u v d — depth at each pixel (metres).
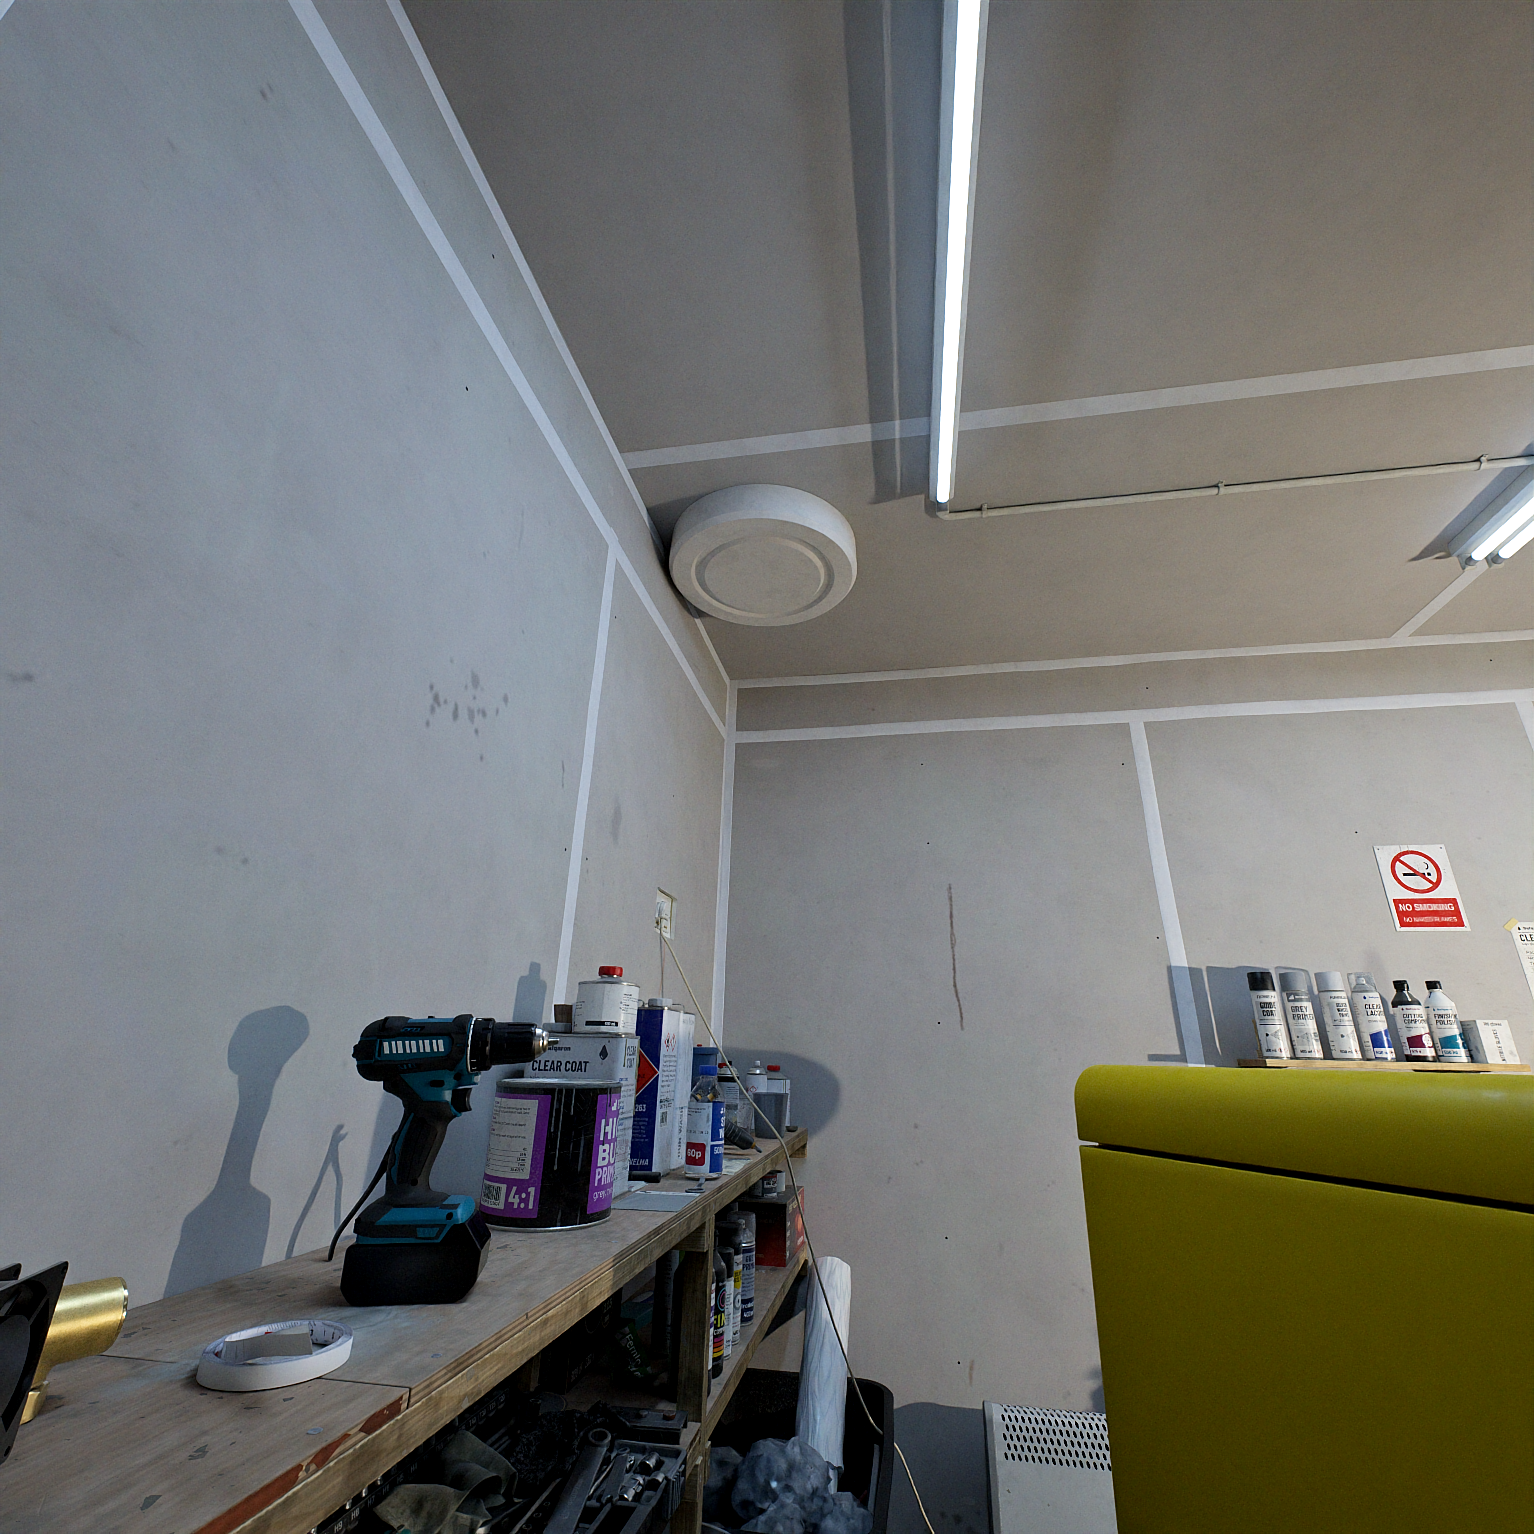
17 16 0.589
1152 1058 2.268
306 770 0.843
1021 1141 2.248
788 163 1.259
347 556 0.921
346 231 0.944
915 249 1.388
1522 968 2.189
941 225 1.307
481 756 1.197
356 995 0.904
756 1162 1.591
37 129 0.600
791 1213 2.073
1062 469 1.896
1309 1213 1.004
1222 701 2.627
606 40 1.111
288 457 0.837
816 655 2.801
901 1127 2.316
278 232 0.837
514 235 1.379
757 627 2.626
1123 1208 1.265
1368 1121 0.960
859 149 1.237
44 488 0.594
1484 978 2.196
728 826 2.773
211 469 0.741
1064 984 2.384
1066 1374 2.031
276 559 0.815
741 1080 2.446
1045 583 2.350
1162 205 1.308
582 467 1.643
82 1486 0.378
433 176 1.135
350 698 0.916
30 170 0.594
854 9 1.072
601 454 1.756
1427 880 2.312
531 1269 0.769
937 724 2.778
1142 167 1.254
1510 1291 0.810
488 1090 1.176
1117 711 2.678
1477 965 2.211
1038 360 1.603
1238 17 1.072
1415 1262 0.890
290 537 0.835
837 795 2.746
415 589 1.050
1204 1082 1.188
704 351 1.599
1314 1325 0.975
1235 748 2.561
